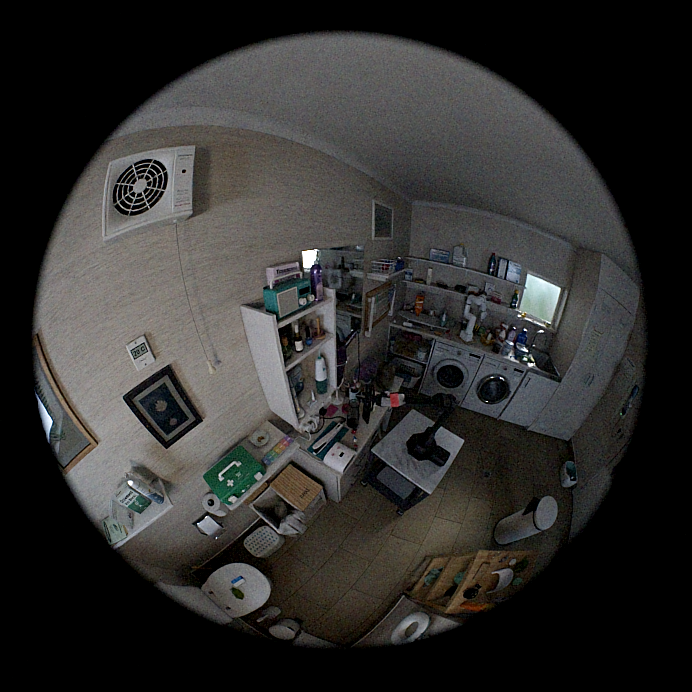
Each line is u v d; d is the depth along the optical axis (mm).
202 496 586
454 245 1934
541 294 1533
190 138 214
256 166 464
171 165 190
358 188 1005
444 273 2172
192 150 207
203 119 189
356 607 370
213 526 553
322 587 562
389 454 1023
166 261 366
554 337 1469
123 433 287
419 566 665
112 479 184
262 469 634
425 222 2000
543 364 1608
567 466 787
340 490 1045
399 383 1509
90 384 190
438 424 891
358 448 1029
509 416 1714
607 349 565
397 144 590
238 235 544
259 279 686
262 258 664
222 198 432
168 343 439
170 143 173
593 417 709
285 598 414
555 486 714
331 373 1011
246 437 816
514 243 1448
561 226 666
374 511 1205
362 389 1401
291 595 454
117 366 285
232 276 583
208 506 542
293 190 648
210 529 529
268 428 878
